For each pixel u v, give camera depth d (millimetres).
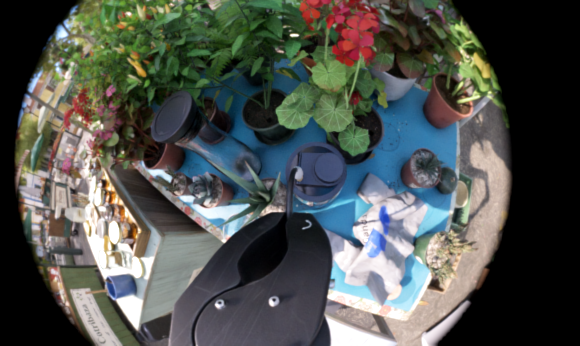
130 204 464
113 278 314
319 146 249
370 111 312
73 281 1060
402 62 244
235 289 62
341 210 368
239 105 558
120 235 333
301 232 98
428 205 289
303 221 114
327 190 227
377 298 228
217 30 415
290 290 58
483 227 501
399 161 348
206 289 62
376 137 293
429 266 179
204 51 253
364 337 237
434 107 280
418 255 238
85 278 1319
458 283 476
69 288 894
